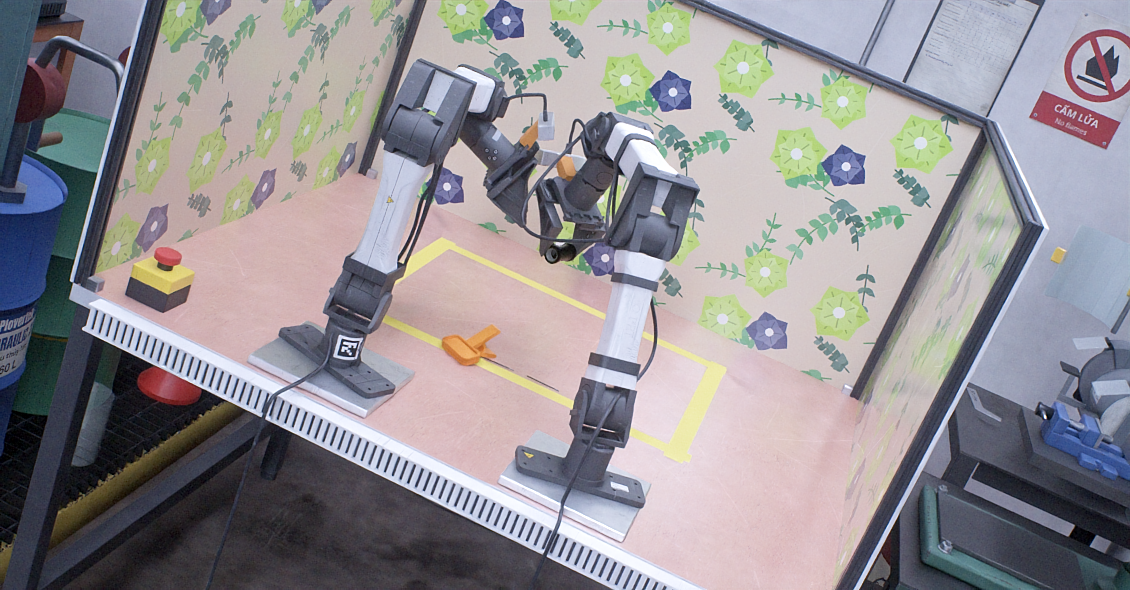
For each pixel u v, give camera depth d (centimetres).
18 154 240.1
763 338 285.0
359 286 197.3
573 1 277.4
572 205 221.6
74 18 305.1
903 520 228.9
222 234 235.7
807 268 278.8
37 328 278.0
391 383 200.4
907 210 270.6
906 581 207.2
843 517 220.6
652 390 243.4
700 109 276.3
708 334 284.6
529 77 283.9
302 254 241.0
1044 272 332.4
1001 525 232.3
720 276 284.0
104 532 241.7
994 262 185.3
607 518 188.7
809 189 274.6
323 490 325.4
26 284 246.6
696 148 278.5
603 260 289.8
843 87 267.8
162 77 196.2
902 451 190.2
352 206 275.3
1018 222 167.5
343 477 334.5
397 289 242.5
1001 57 321.6
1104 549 308.7
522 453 195.2
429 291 247.5
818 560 204.5
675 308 288.4
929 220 270.0
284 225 251.0
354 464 342.4
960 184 265.2
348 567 299.5
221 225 239.4
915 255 272.5
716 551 194.8
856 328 279.3
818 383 281.8
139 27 184.3
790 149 273.6
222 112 220.1
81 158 274.3
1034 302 334.8
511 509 184.7
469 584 311.3
